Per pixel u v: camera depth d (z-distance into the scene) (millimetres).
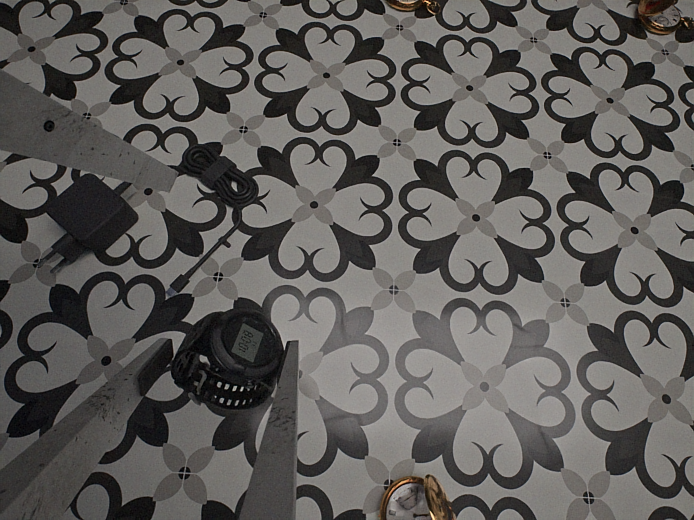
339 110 429
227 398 219
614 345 361
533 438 332
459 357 351
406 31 470
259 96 429
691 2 510
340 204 393
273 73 440
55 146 135
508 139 428
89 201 347
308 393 335
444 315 362
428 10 477
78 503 301
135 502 303
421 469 320
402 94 440
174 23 456
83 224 340
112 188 386
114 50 439
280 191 394
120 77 428
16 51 432
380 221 389
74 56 434
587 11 495
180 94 425
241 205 383
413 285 370
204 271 364
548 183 412
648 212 407
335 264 372
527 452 328
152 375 185
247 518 106
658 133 440
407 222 390
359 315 358
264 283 363
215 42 450
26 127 123
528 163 419
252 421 326
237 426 324
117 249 366
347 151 413
